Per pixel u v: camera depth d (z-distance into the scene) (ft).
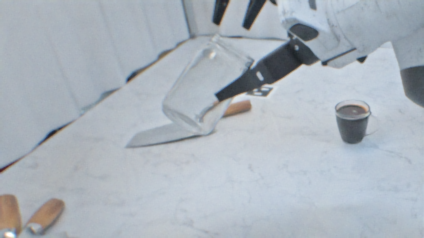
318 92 4.139
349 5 1.545
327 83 4.313
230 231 2.562
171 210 2.702
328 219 2.668
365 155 3.263
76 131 3.450
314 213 2.711
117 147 3.274
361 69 4.626
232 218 2.655
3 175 2.956
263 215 2.684
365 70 4.607
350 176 3.040
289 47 1.757
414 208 2.773
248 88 1.802
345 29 1.571
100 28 3.810
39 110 3.327
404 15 1.491
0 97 2.934
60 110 3.472
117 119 3.623
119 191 2.844
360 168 3.123
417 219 2.687
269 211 2.716
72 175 2.974
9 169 3.014
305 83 4.300
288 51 1.744
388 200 2.833
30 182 2.900
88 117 3.639
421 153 3.304
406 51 1.758
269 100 3.976
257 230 2.574
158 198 2.795
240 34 5.417
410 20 1.511
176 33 5.107
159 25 4.793
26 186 2.864
